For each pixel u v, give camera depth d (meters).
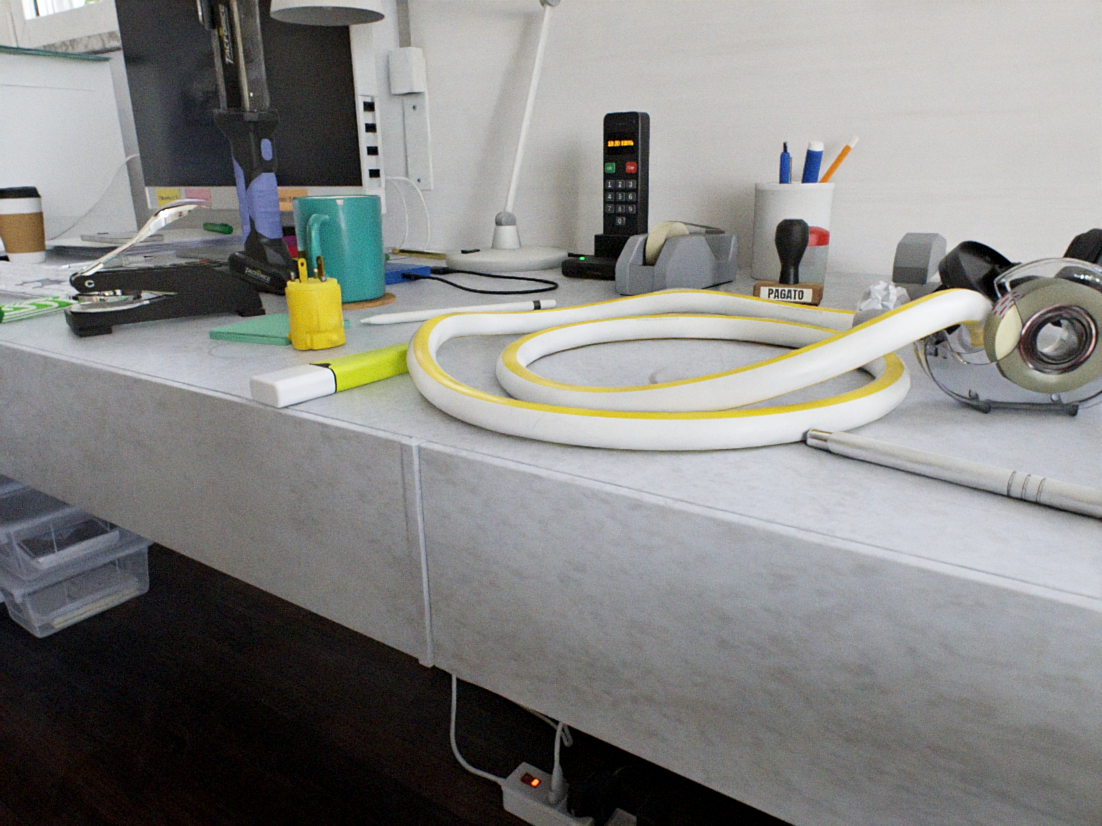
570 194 1.087
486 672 0.391
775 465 0.341
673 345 0.566
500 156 1.137
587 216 1.081
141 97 1.270
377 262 0.752
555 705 0.369
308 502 0.440
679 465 0.343
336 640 1.558
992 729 0.256
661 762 0.340
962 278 0.560
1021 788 0.255
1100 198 0.757
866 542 0.271
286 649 1.533
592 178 1.061
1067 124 0.757
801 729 0.296
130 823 1.131
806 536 0.277
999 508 0.295
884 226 0.871
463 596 0.386
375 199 0.738
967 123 0.803
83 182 1.440
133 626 1.621
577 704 0.360
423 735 1.293
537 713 1.330
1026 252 0.802
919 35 0.807
